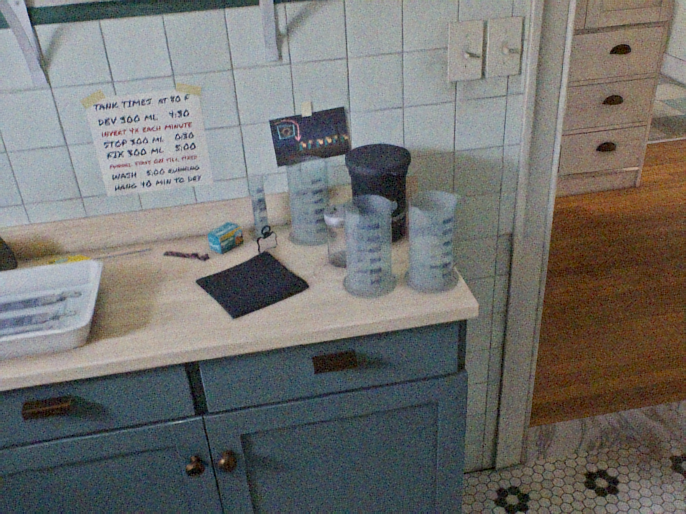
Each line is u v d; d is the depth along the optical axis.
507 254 1.601
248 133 1.345
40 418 1.101
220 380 1.157
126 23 1.207
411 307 1.150
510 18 1.319
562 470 1.940
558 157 1.488
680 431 2.042
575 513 1.814
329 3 1.251
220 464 1.210
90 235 1.374
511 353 1.739
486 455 1.932
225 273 1.269
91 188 1.344
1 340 1.048
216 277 1.258
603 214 3.255
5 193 1.319
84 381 1.109
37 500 1.225
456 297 1.169
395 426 1.292
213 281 1.245
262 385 1.178
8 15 1.106
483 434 1.888
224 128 1.332
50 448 1.162
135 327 1.146
